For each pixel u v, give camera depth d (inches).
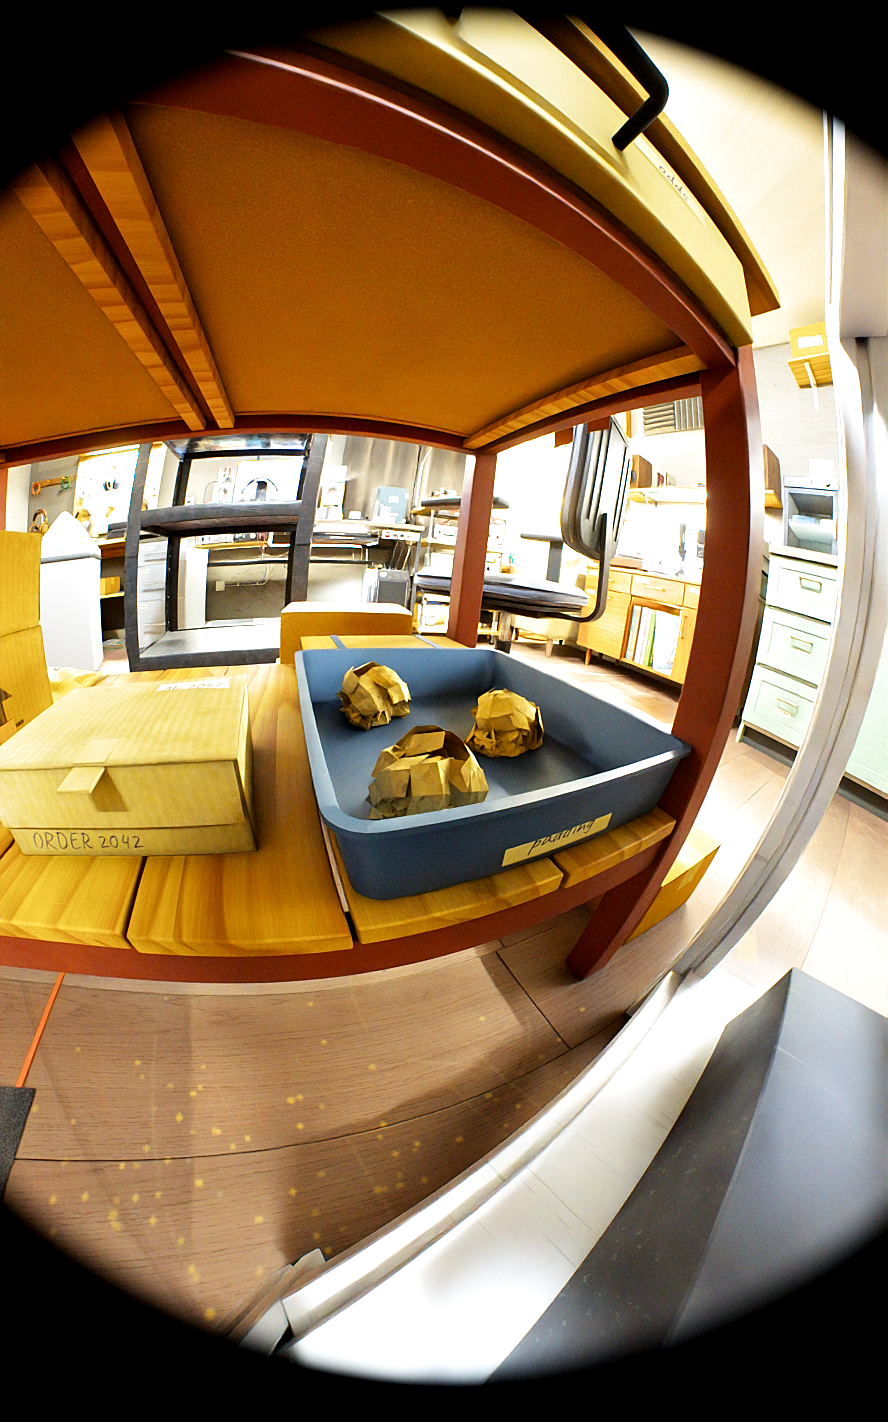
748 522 7.40
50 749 4.23
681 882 15.72
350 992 12.50
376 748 13.42
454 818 6.13
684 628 62.55
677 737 10.80
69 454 9.40
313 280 5.09
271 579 90.82
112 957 3.68
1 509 7.68
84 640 41.35
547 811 7.63
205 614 84.55
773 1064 2.68
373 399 15.23
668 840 10.86
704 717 9.81
